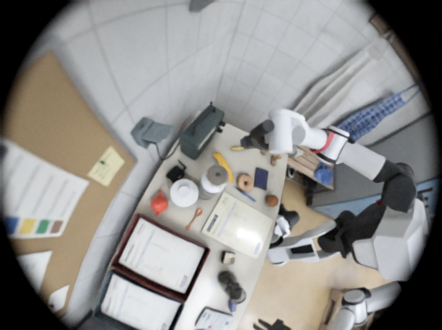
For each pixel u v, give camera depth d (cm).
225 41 67.3
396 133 67.8
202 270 46.9
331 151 38.2
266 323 28.9
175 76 43.0
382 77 48.2
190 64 47.8
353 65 51.9
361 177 93.0
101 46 14.3
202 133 53.5
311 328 89.9
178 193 46.9
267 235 58.2
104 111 22.9
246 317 91.9
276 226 100.5
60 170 15.9
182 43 34.5
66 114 13.8
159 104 43.4
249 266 51.1
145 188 64.9
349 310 22.1
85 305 29.2
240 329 85.2
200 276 45.7
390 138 70.6
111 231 43.6
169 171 56.9
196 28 35.2
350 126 86.5
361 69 50.2
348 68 55.1
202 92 82.6
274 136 33.0
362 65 48.4
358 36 39.9
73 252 22.2
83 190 22.8
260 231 57.6
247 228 57.0
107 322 25.6
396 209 21.7
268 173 71.1
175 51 34.2
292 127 38.3
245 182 66.1
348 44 47.2
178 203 47.0
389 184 23.3
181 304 38.7
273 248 67.4
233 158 69.6
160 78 35.8
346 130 94.4
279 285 111.0
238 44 79.1
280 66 82.2
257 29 65.3
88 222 27.1
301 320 94.8
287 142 31.8
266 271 115.3
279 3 46.3
